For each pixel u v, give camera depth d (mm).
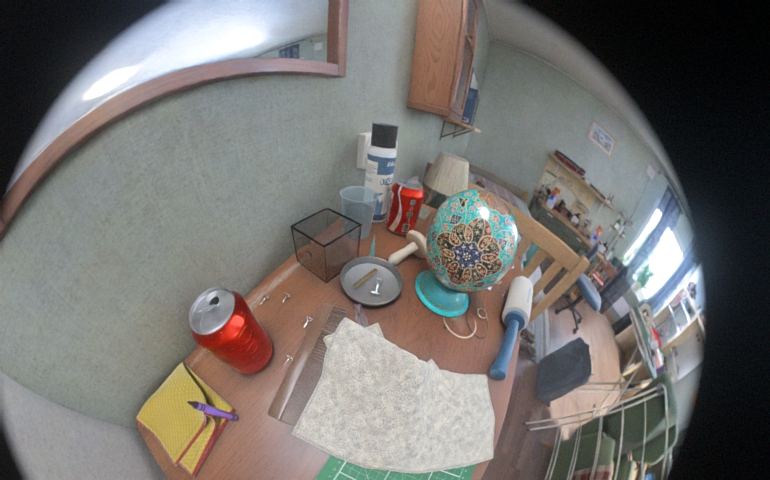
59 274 54
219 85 91
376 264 346
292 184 281
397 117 374
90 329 104
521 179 1520
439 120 601
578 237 1104
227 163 173
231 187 199
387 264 337
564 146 796
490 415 206
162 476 159
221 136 142
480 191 174
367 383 219
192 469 162
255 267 318
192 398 198
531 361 1137
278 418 214
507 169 1559
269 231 301
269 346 243
